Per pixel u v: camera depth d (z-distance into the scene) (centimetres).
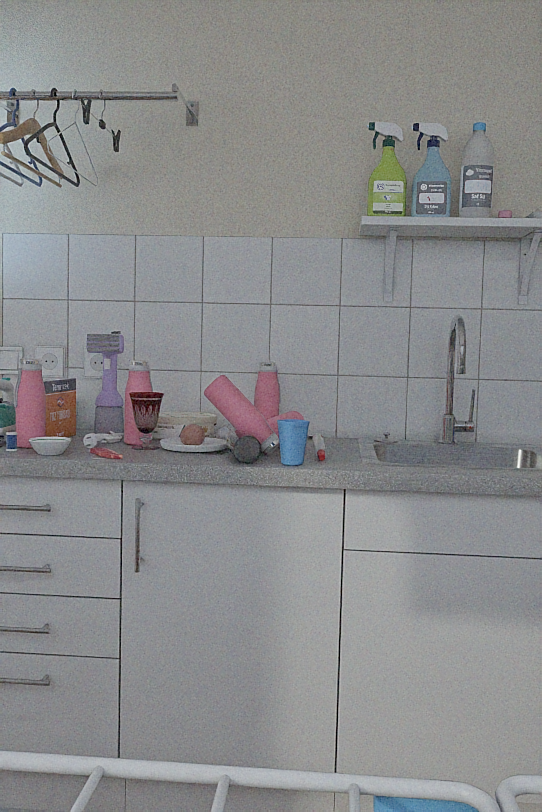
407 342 236.7
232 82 235.5
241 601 186.5
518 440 236.1
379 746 186.2
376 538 182.9
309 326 238.7
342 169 234.7
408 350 237.0
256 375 241.0
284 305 238.9
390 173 219.8
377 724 185.9
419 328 236.1
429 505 181.4
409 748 185.7
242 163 236.9
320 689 186.4
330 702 186.4
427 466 186.0
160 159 238.8
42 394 201.5
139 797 198.7
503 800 49.7
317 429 240.7
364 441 230.3
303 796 195.3
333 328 238.2
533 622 181.4
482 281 233.9
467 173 218.6
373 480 178.0
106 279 242.6
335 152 234.5
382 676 185.0
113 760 52.8
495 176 231.4
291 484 179.6
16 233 243.9
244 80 235.2
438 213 219.1
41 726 192.6
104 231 241.6
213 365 241.8
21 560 190.1
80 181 241.1
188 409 243.4
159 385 243.6
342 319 237.8
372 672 185.2
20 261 244.3
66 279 243.6
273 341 239.9
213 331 241.1
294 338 239.3
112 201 240.8
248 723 188.4
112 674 190.2
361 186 234.6
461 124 231.1
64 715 191.9
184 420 220.8
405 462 226.7
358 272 236.4
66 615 190.1
